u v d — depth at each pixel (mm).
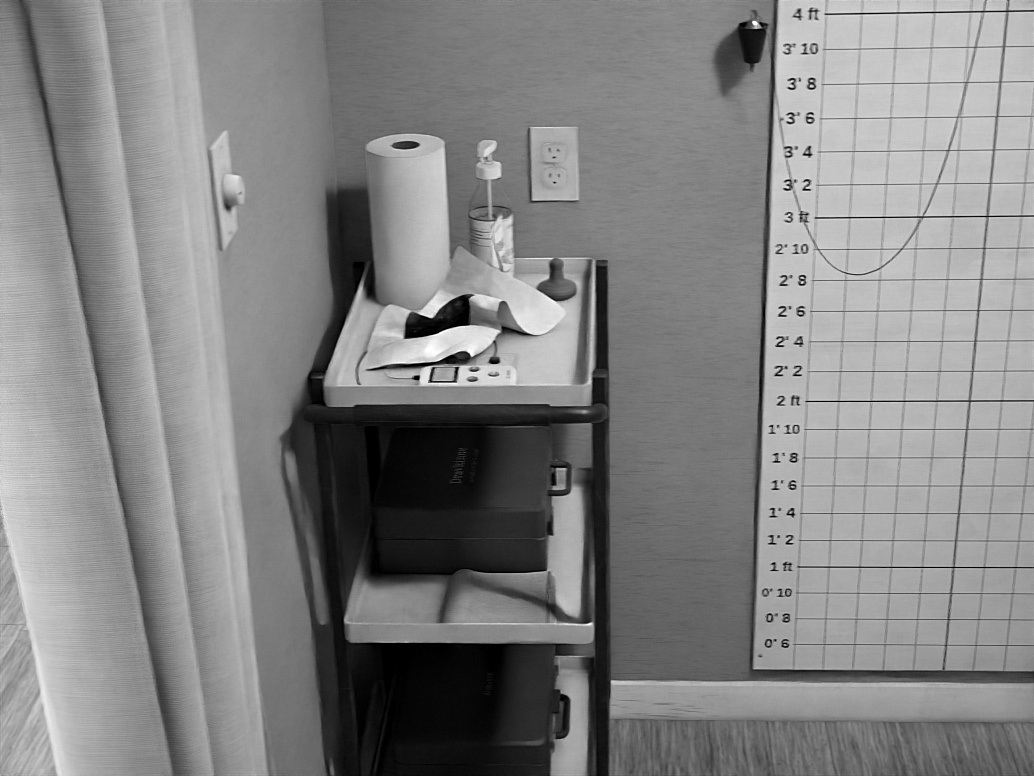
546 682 2633
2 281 1356
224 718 1672
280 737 2096
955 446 2642
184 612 1522
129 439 1427
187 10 1548
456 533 2393
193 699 1559
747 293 2560
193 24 1679
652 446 2682
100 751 1560
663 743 2834
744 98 2429
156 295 1471
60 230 1339
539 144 2470
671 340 2601
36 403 1403
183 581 1513
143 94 1400
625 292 2570
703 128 2452
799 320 2564
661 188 2495
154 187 1434
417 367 2229
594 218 2521
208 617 1619
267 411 2025
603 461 2160
